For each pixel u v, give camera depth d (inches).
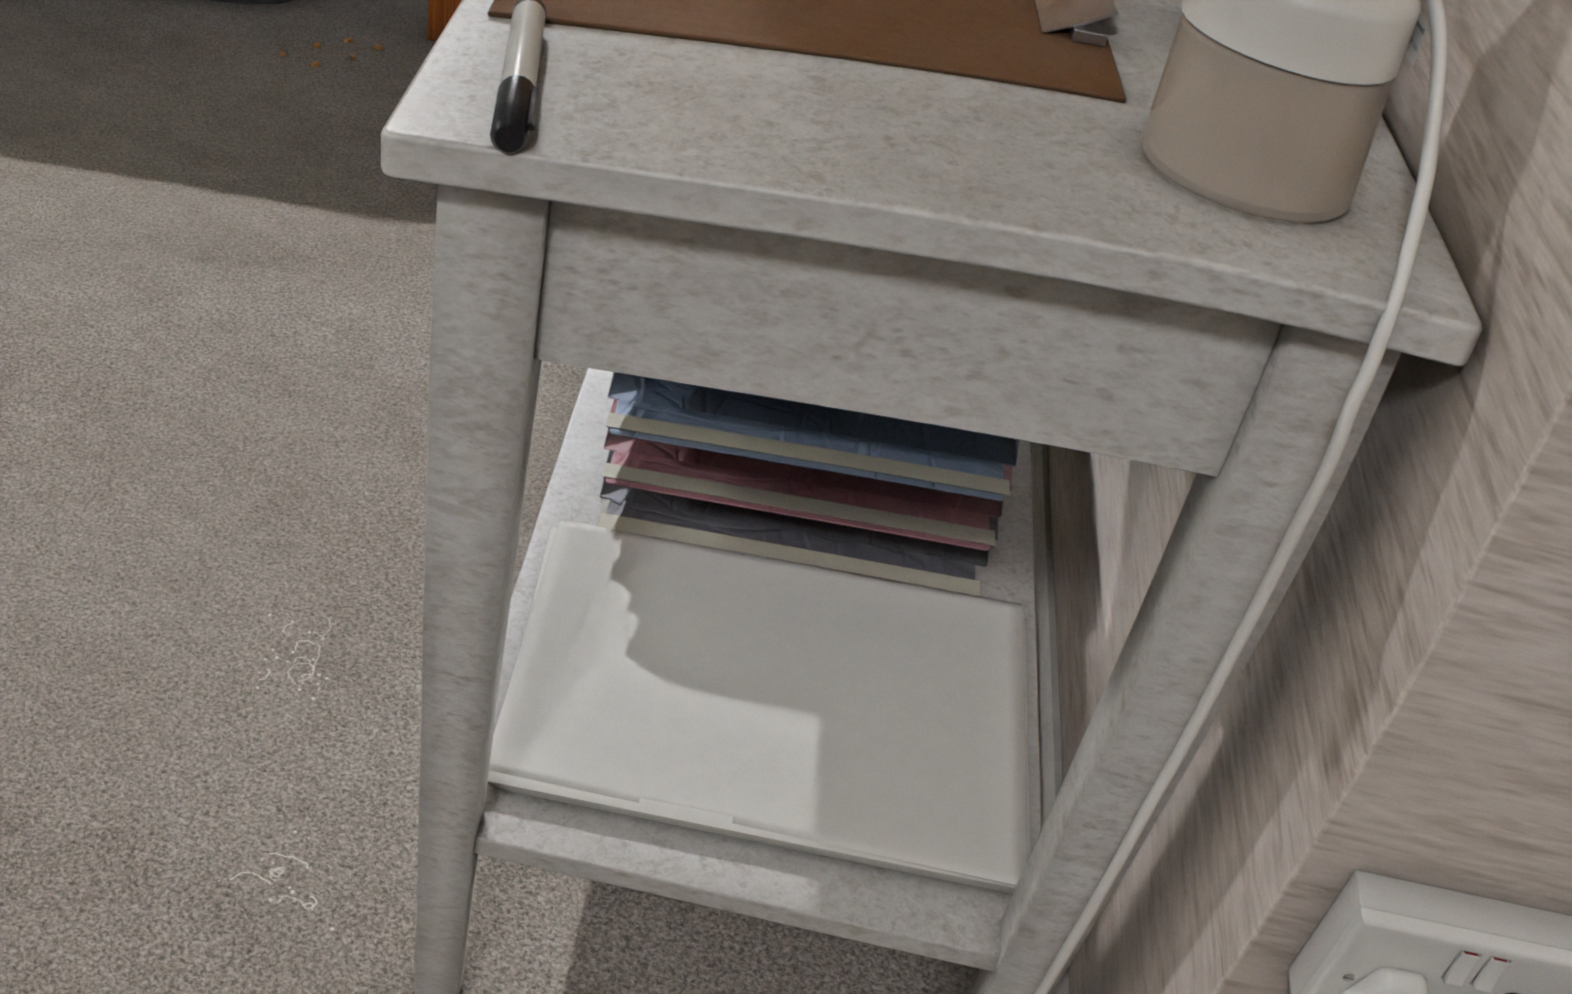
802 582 50.54
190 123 93.15
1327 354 26.75
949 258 26.78
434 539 35.65
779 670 47.65
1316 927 30.64
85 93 95.91
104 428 71.46
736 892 42.24
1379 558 28.38
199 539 65.97
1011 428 30.38
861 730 45.91
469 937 51.62
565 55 30.57
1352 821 28.55
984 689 47.17
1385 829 28.44
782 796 44.06
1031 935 39.37
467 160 28.01
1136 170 27.75
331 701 59.27
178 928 51.76
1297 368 27.13
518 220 29.57
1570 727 25.59
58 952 51.05
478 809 42.60
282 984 50.25
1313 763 29.92
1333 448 26.30
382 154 28.52
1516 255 23.92
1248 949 31.60
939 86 29.95
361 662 60.80
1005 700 46.85
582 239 30.17
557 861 43.17
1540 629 24.53
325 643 61.54
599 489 54.65
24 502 67.58
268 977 50.43
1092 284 26.36
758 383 31.25
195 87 96.63
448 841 43.30
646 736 45.64
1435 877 28.84
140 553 65.28
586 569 50.90
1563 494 22.79
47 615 62.51
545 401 73.36
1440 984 28.88
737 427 50.24
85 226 84.38
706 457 52.54
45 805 55.47
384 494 68.28
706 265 29.83
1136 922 39.17
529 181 27.96
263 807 55.50
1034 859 39.18
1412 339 25.08
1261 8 24.38
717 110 28.94
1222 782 35.03
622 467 51.92
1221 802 34.83
